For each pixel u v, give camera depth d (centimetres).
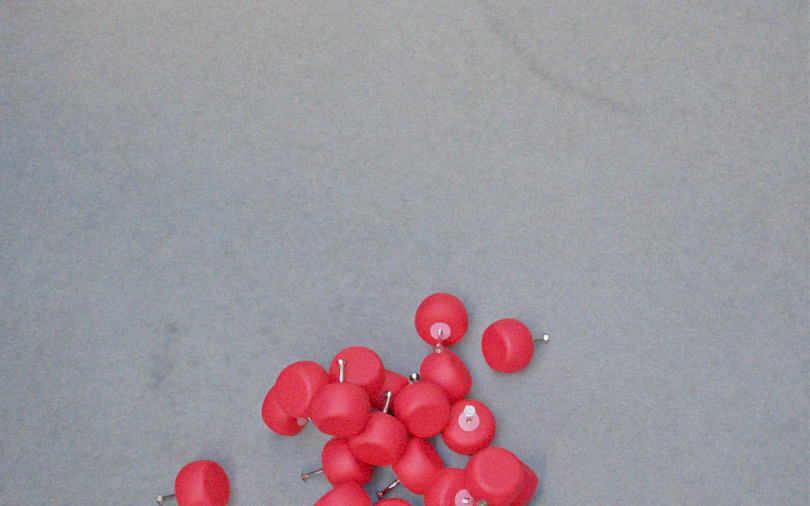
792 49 110.3
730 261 101.6
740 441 95.2
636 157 105.7
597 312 99.7
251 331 99.1
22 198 104.2
